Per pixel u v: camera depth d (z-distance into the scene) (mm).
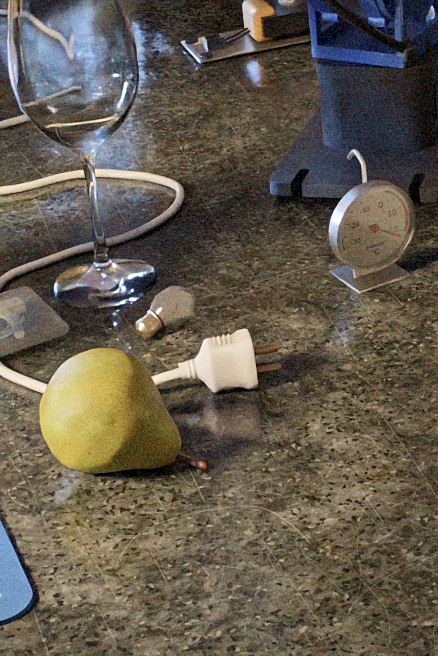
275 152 1353
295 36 1565
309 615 851
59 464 993
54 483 976
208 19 1645
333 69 1274
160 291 1167
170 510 942
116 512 945
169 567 897
